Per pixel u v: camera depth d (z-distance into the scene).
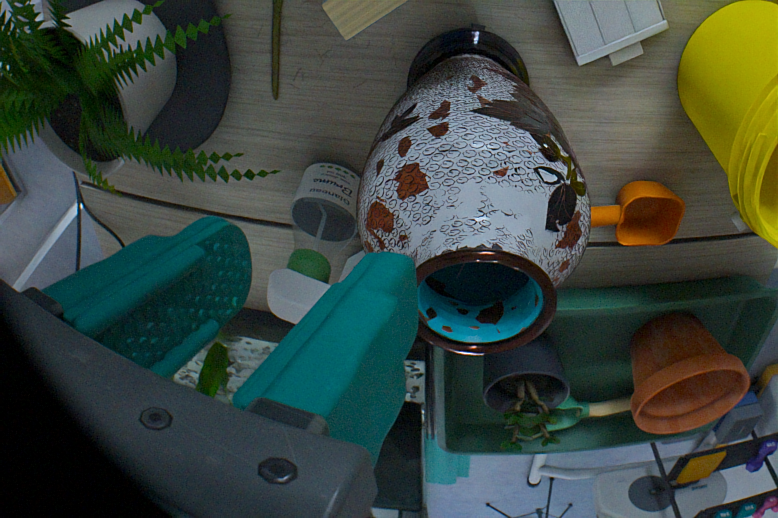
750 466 1.675
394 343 0.098
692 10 0.532
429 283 0.332
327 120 0.510
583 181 0.311
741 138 0.390
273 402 0.059
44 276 1.384
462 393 0.654
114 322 0.071
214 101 0.462
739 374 0.580
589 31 0.509
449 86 0.335
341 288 0.103
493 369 0.554
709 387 0.609
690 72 0.512
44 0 0.419
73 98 0.338
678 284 0.629
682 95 0.535
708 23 0.523
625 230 0.568
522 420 0.506
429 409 0.654
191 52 0.445
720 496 1.741
